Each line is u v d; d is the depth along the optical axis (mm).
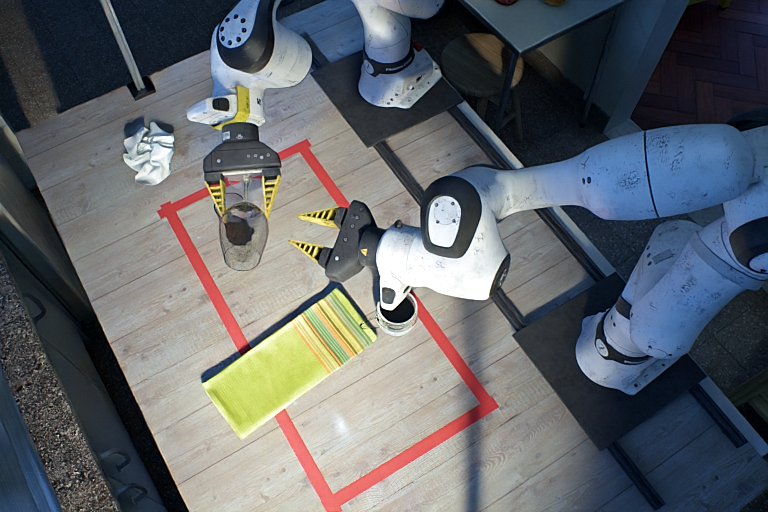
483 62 2373
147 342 1462
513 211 1011
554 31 2027
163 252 1567
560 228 1582
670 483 1327
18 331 1421
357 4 1506
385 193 1647
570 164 920
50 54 2992
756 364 2320
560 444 1364
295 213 1619
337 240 1041
